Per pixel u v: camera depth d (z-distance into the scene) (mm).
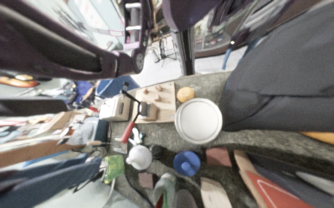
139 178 236
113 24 1841
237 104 100
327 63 81
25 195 67
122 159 307
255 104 89
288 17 907
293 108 79
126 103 391
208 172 186
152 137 309
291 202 138
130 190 248
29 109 74
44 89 1999
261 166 143
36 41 63
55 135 535
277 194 141
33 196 71
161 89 362
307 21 108
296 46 97
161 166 250
